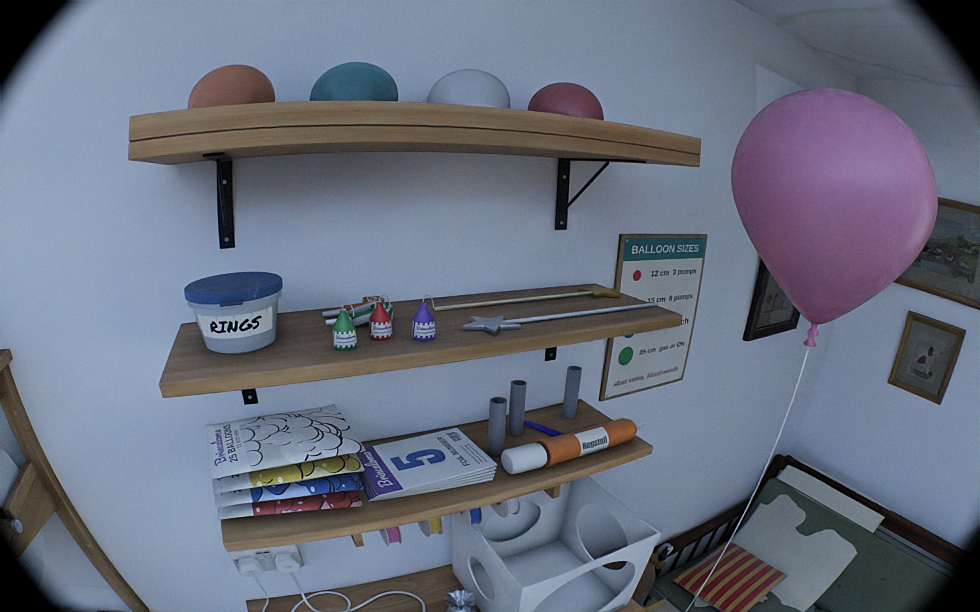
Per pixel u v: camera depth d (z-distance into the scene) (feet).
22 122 1.340
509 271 2.864
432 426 2.988
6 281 1.549
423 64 2.226
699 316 3.791
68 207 1.647
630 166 3.001
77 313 1.821
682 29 2.821
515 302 2.630
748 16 3.059
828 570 4.045
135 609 2.257
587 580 3.296
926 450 3.915
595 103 2.234
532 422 3.033
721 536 5.593
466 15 2.207
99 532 2.120
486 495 2.336
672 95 2.968
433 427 2.993
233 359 1.722
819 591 3.957
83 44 1.360
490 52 2.348
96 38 1.385
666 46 2.813
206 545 2.520
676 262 3.411
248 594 2.780
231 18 1.700
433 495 2.317
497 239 2.761
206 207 2.010
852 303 1.402
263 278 1.912
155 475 2.248
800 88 3.615
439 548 3.405
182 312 2.108
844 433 5.105
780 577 4.276
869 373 4.772
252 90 1.569
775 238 1.417
